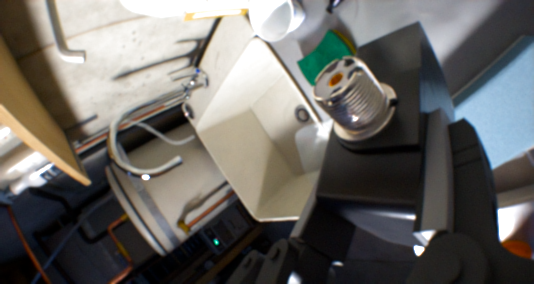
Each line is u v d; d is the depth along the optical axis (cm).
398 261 152.8
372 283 192.0
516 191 24.3
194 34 54.4
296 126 89.2
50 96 32.9
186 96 64.2
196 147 92.7
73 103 41.7
